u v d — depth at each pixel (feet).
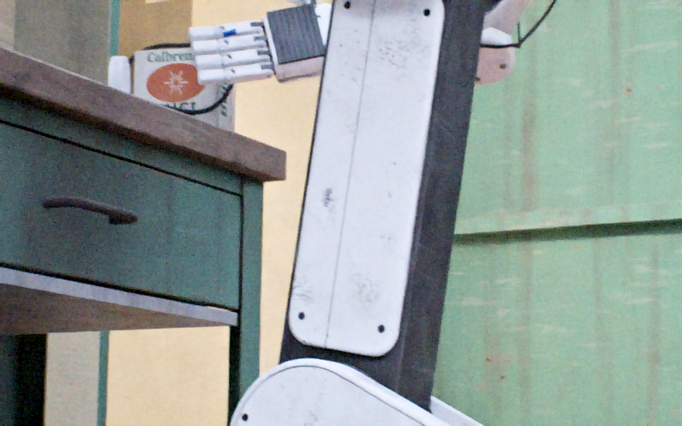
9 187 5.445
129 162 6.040
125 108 5.893
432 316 4.577
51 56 7.890
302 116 12.551
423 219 4.414
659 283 10.040
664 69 10.188
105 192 5.899
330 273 4.431
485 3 4.738
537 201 10.506
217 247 6.516
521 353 10.436
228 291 6.569
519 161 10.602
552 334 10.347
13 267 5.490
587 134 10.391
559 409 10.264
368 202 4.422
